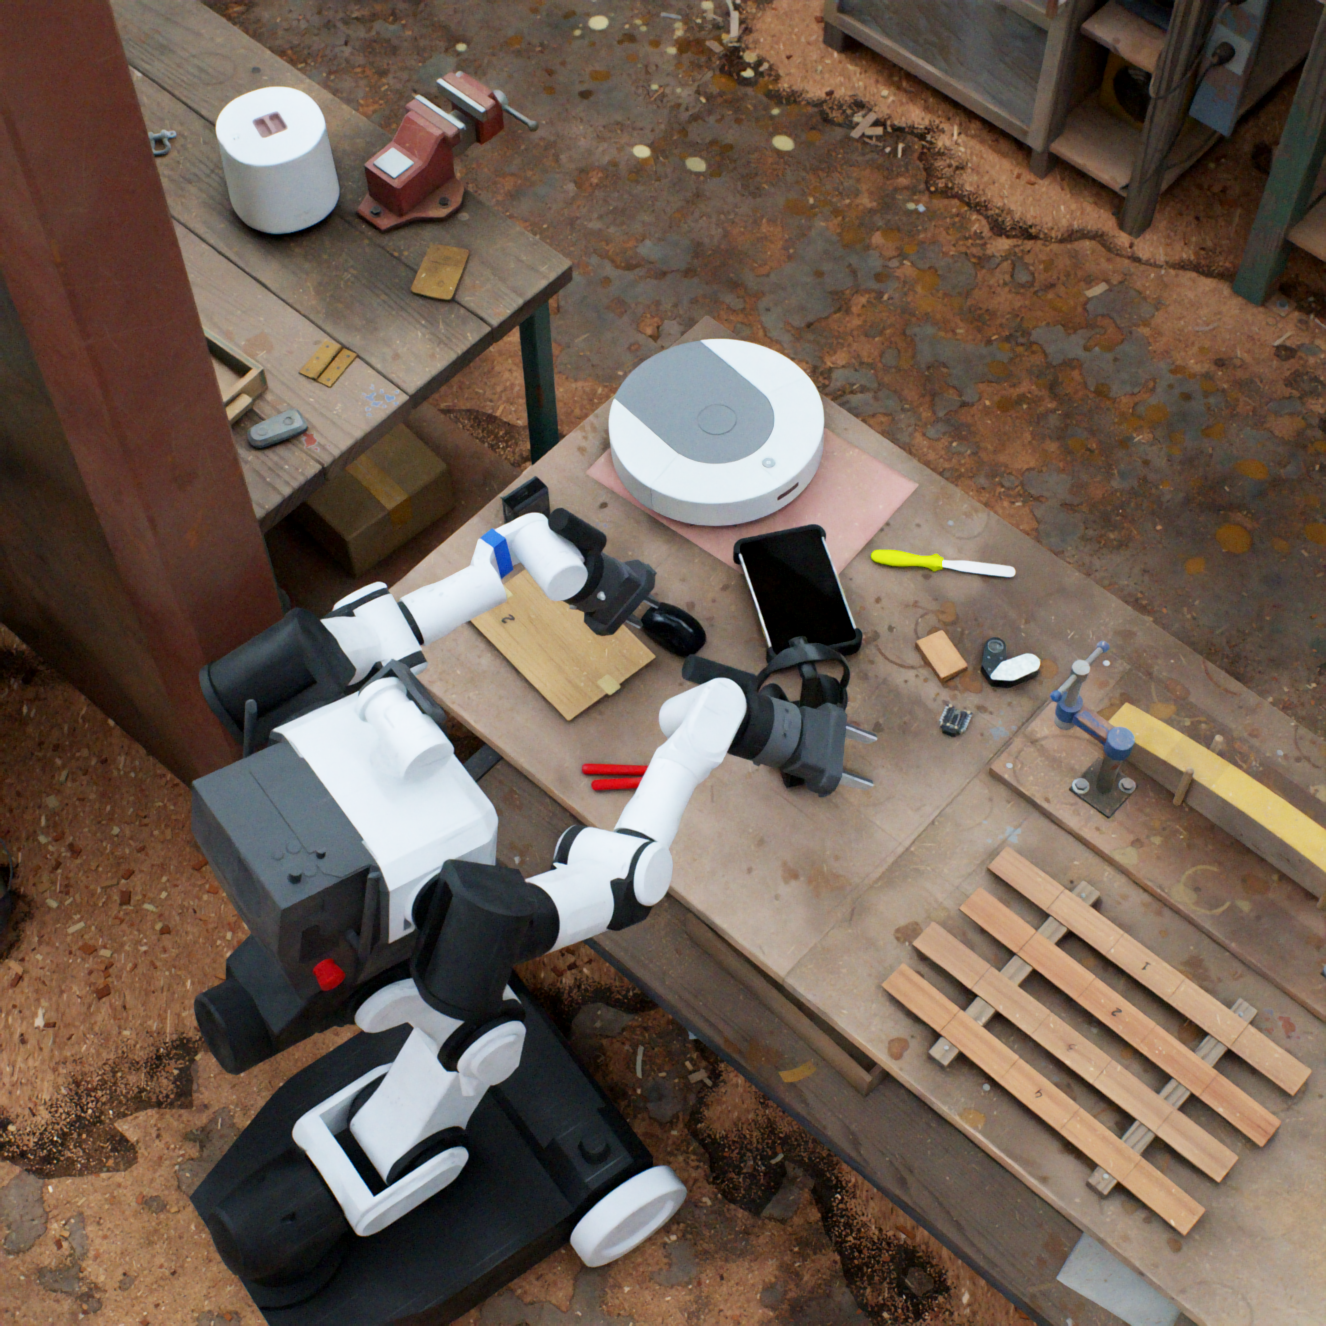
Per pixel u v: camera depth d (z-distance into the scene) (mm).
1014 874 3081
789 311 4657
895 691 3260
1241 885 3076
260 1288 3427
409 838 2523
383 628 2915
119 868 3983
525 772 3215
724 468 3375
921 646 3281
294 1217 3326
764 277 4705
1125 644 3299
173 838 4016
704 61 5032
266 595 3296
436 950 2499
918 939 3031
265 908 2485
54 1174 3716
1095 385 4553
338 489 4039
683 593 3350
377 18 5108
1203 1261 2828
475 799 2588
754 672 3278
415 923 2535
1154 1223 2853
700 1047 3824
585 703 3240
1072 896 3063
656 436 3417
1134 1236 2845
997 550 3386
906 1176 3460
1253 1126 2893
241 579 3216
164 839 4012
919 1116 3510
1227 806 3072
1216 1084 2923
